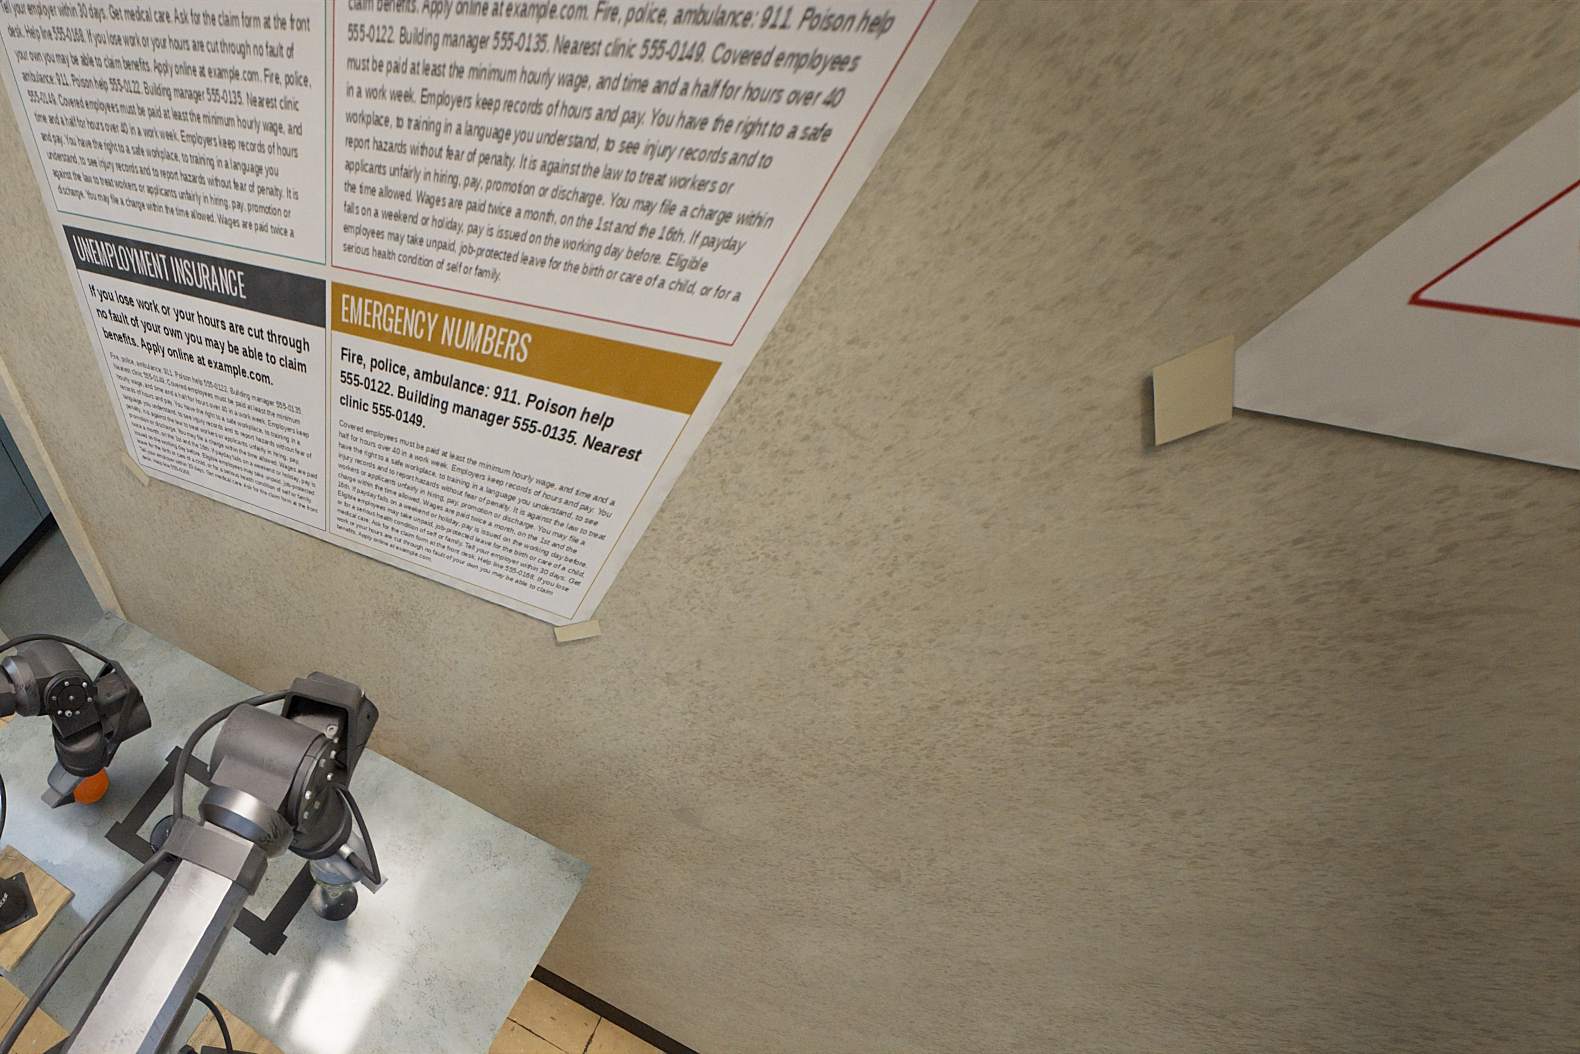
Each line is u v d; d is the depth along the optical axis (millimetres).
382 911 689
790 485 342
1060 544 300
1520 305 192
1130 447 261
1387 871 337
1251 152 196
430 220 331
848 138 236
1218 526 266
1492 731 272
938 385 278
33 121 408
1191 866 393
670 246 288
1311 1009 429
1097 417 260
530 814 818
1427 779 297
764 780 536
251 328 446
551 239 310
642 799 655
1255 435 241
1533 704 259
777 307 285
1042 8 196
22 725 860
